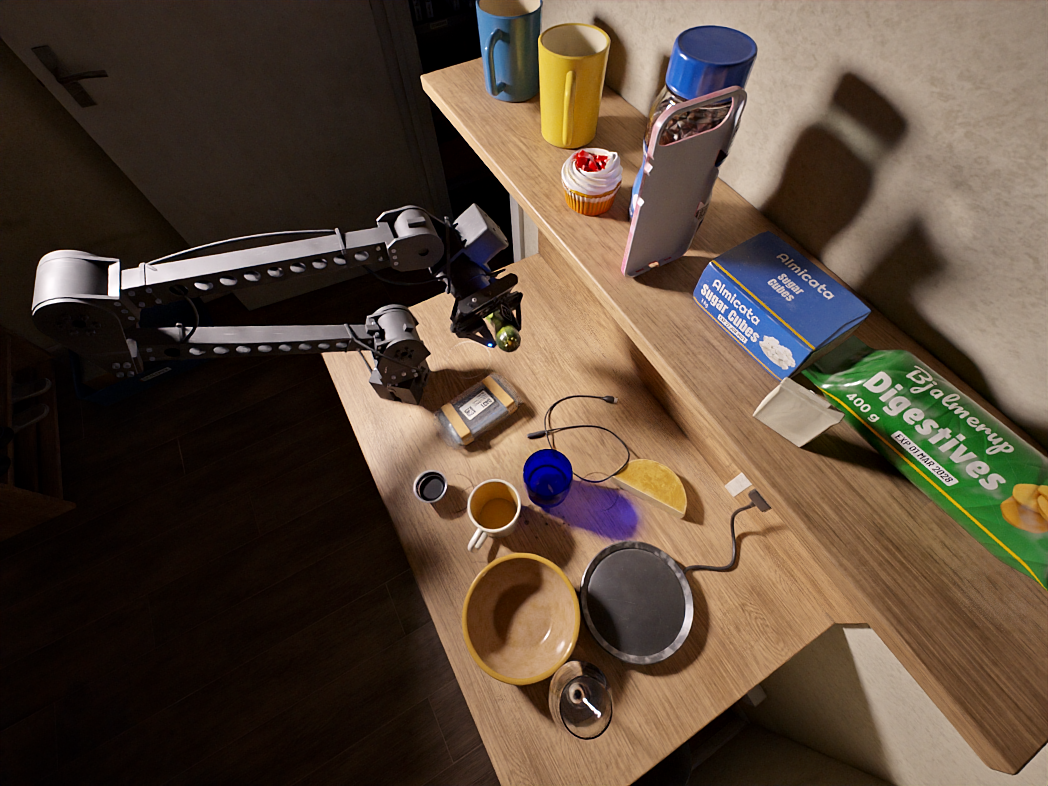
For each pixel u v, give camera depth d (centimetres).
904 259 38.6
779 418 35.1
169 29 124.8
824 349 36.0
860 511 33.4
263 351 66.9
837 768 90.4
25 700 139.2
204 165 155.2
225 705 138.2
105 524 164.9
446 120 227.0
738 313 38.5
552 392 89.7
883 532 32.6
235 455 177.5
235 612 150.6
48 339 193.1
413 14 172.0
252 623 149.0
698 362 39.7
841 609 66.7
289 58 140.9
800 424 33.9
